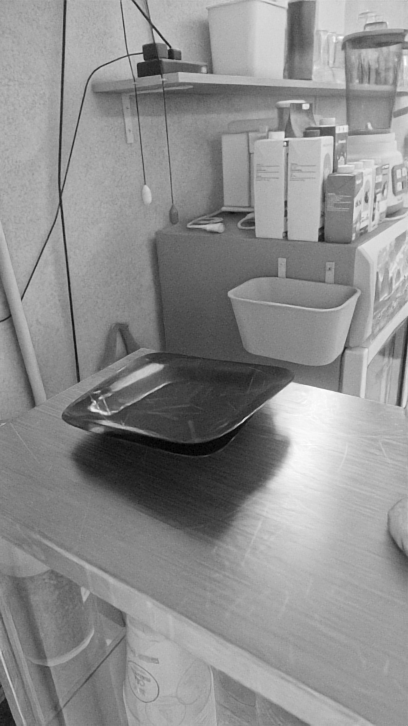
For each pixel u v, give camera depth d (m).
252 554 0.312
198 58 1.357
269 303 0.984
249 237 1.161
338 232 1.045
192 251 1.248
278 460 0.396
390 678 0.239
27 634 0.763
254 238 1.147
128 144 1.205
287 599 0.281
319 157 1.010
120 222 1.232
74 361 1.194
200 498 0.362
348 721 0.228
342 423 0.438
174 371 0.516
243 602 0.281
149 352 0.602
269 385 0.453
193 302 1.308
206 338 1.329
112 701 0.607
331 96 2.104
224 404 0.439
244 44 1.259
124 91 1.119
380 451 0.399
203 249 1.228
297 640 0.259
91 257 1.176
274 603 0.279
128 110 1.179
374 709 0.227
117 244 1.238
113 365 0.575
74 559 0.319
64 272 1.119
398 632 0.259
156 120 1.268
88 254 1.167
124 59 1.145
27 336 1.035
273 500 0.355
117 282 1.264
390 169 1.234
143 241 1.314
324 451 0.403
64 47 0.991
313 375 1.189
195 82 1.009
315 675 0.242
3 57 0.911
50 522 0.348
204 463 0.399
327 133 1.060
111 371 0.561
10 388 1.059
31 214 1.021
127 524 0.342
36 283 1.063
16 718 0.546
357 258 1.026
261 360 1.257
